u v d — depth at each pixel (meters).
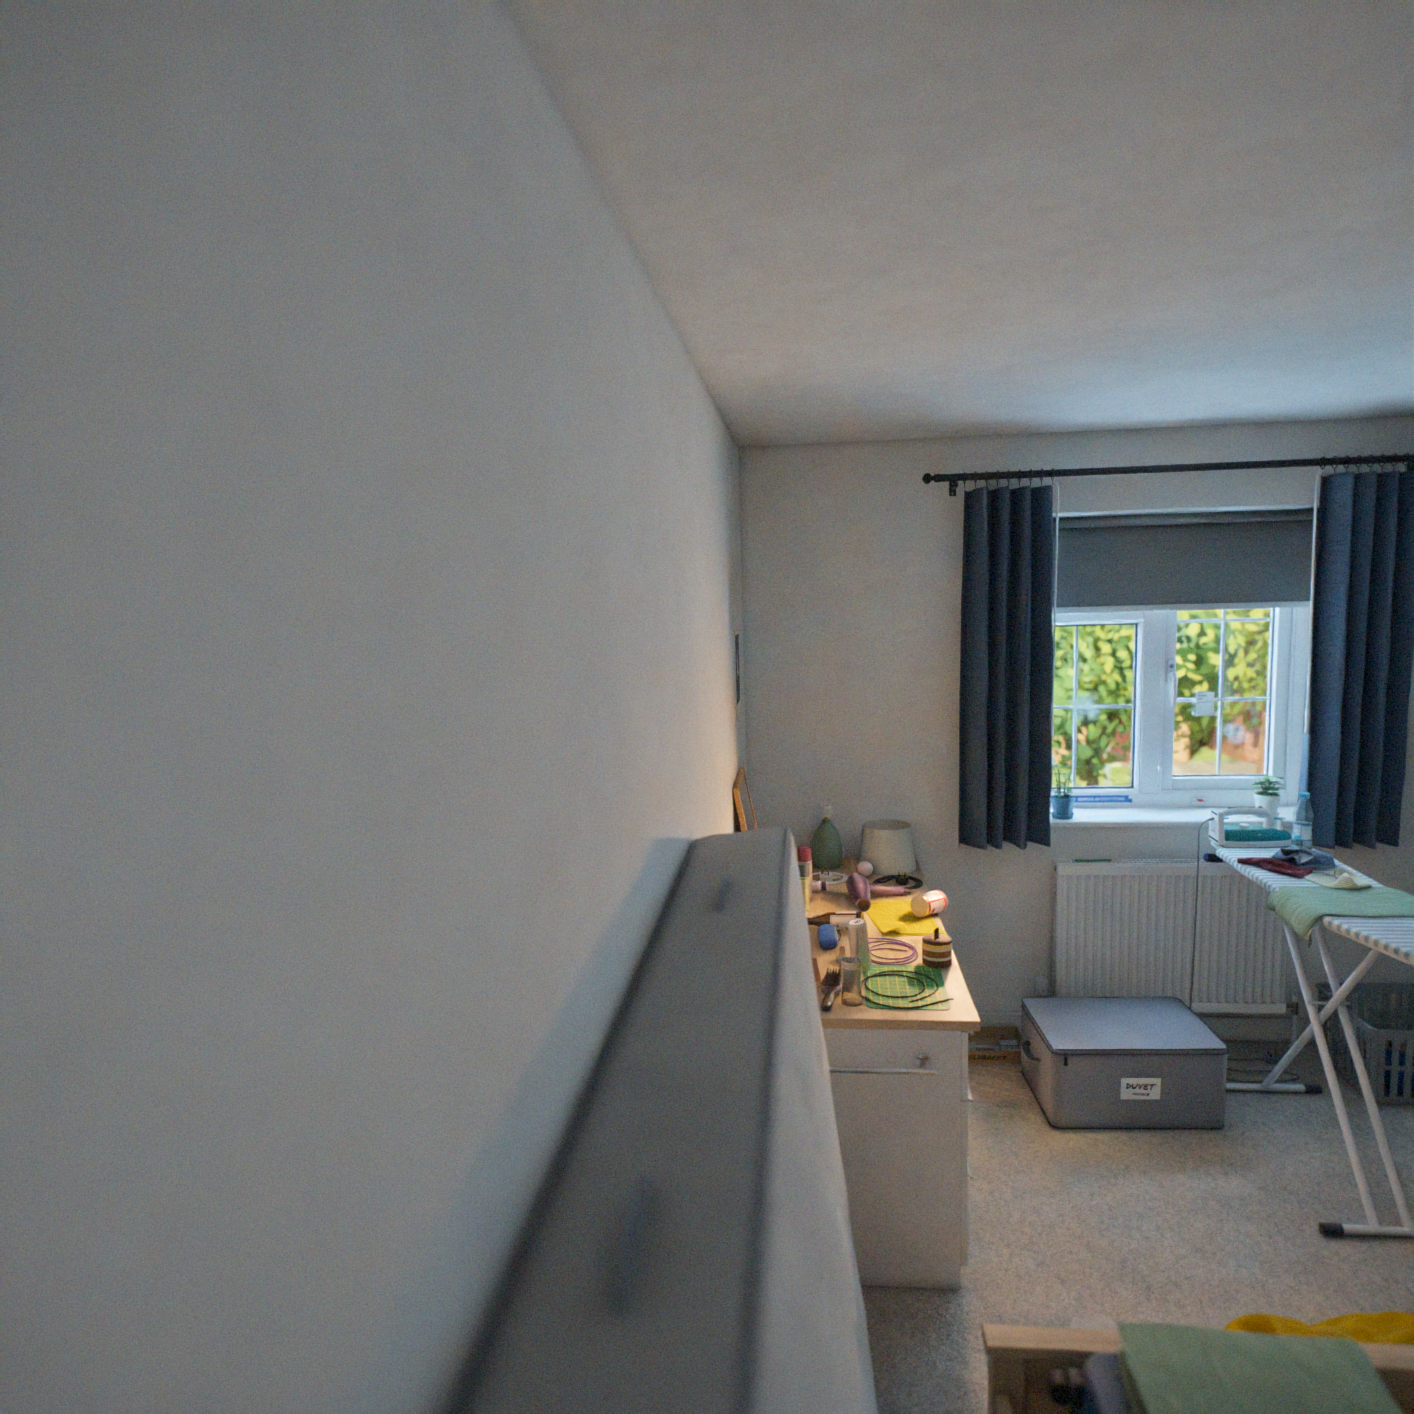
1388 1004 3.808
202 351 0.425
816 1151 1.470
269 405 0.478
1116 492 3.781
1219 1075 3.332
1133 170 1.298
